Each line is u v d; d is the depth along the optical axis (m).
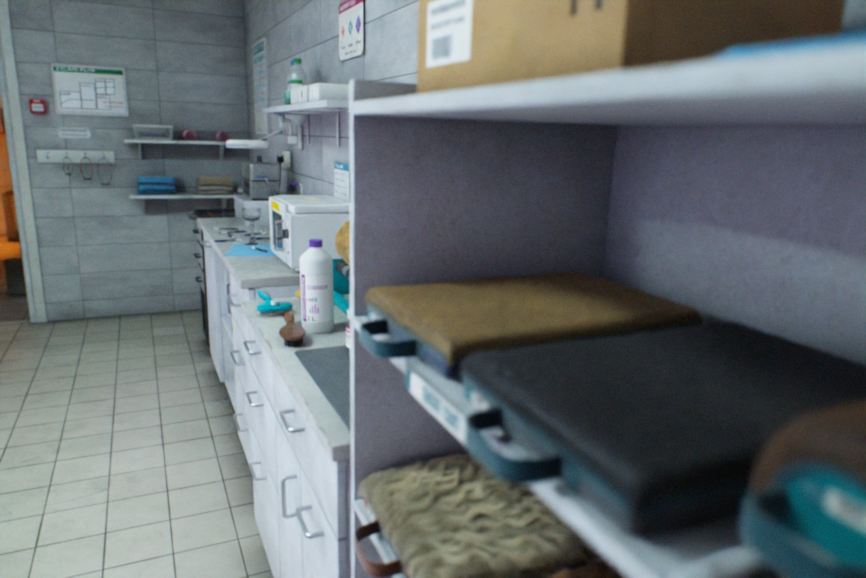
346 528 1.114
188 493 2.435
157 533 2.190
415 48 1.897
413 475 1.022
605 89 0.426
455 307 0.856
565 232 1.122
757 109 0.469
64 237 4.417
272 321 1.741
